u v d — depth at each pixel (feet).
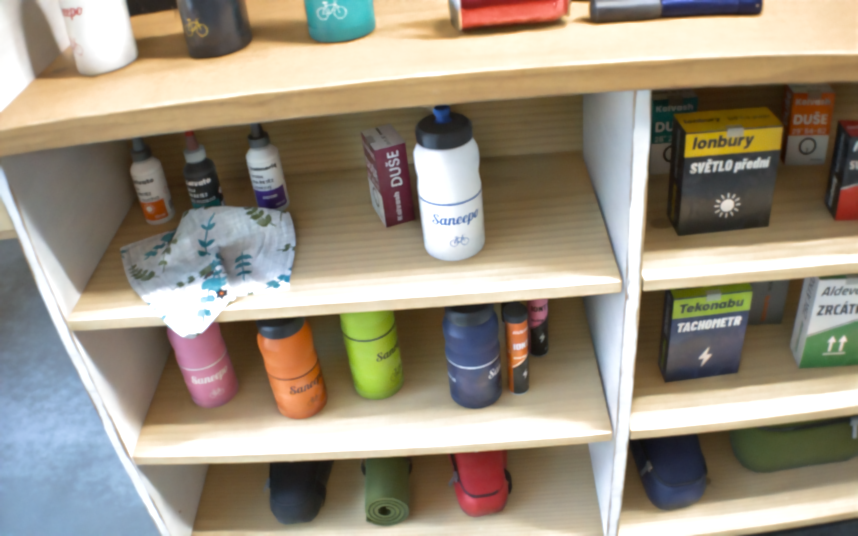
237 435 3.581
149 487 3.672
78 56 2.717
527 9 2.553
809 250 2.949
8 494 4.862
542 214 3.331
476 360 3.410
